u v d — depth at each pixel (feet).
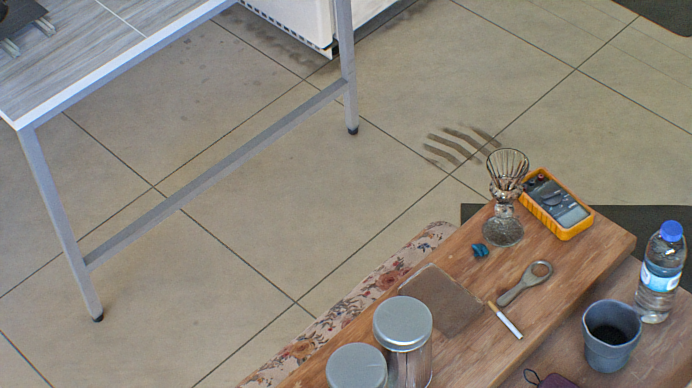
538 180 6.062
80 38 7.672
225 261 9.369
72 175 10.157
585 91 10.588
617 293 5.705
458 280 5.675
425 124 10.379
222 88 10.867
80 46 7.610
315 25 10.542
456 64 10.938
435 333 5.458
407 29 11.345
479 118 10.400
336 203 9.757
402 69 10.924
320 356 5.399
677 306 5.626
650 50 10.958
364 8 10.884
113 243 8.639
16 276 9.360
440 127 10.342
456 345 5.403
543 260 5.735
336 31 10.769
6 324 9.012
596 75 10.737
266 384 6.806
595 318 5.358
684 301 5.645
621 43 11.049
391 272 7.387
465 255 5.785
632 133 10.171
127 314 9.032
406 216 9.614
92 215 9.802
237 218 9.694
